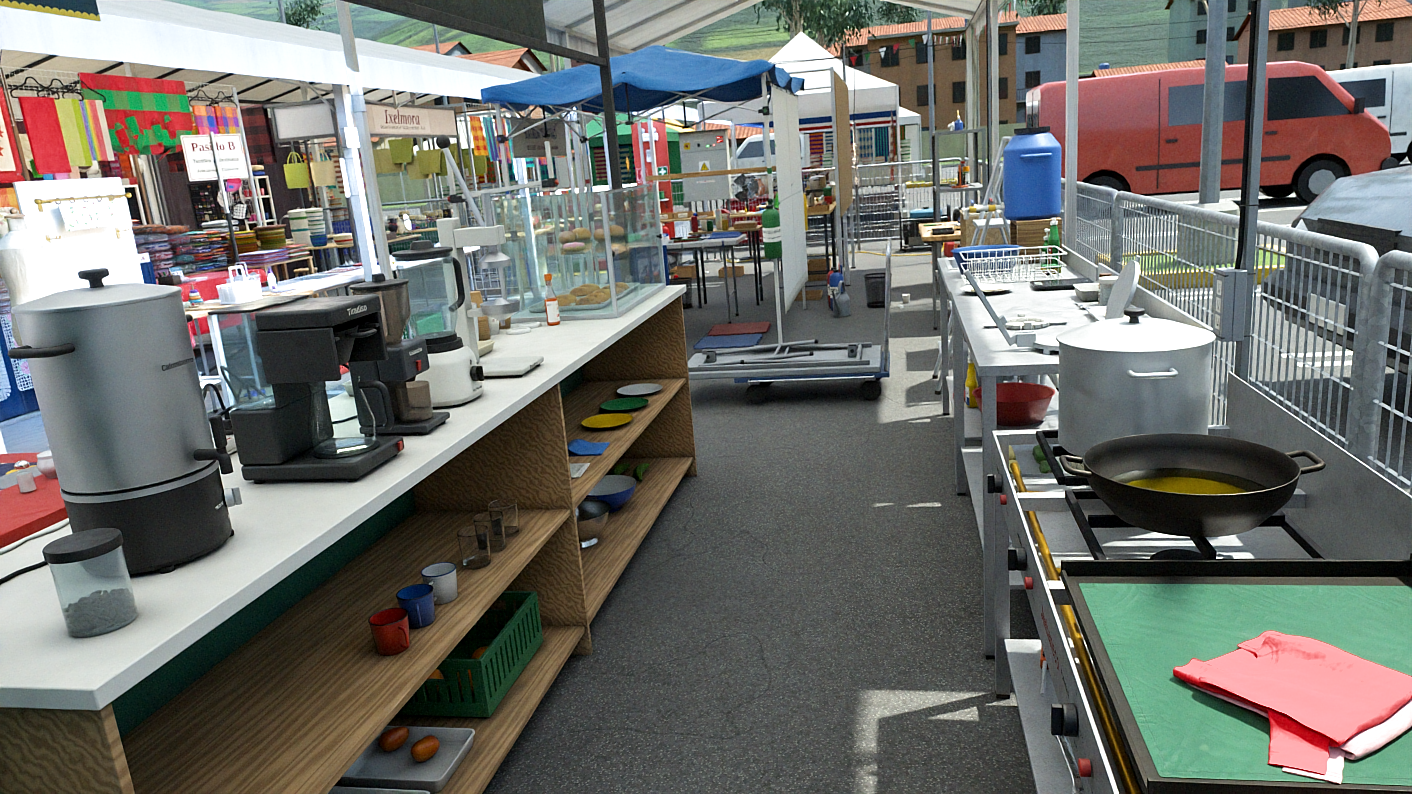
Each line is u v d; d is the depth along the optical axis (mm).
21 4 3401
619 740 2519
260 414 1840
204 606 1343
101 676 1167
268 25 11793
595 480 3098
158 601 1373
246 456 1870
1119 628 1359
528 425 2807
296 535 1590
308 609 2317
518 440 2825
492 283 13417
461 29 2808
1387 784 1004
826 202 10307
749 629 3050
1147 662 1268
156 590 1412
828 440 4949
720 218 9465
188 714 1889
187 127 9414
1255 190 2253
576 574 2907
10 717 1200
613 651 2983
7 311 7083
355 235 11515
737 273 11890
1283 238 2368
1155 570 1508
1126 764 1230
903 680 2689
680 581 3439
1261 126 2216
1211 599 1419
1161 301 2853
